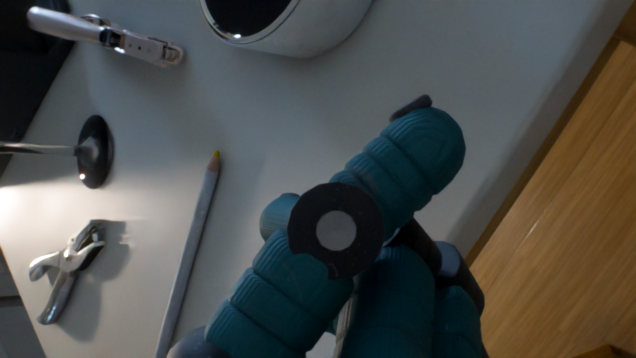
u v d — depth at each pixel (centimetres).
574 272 102.5
